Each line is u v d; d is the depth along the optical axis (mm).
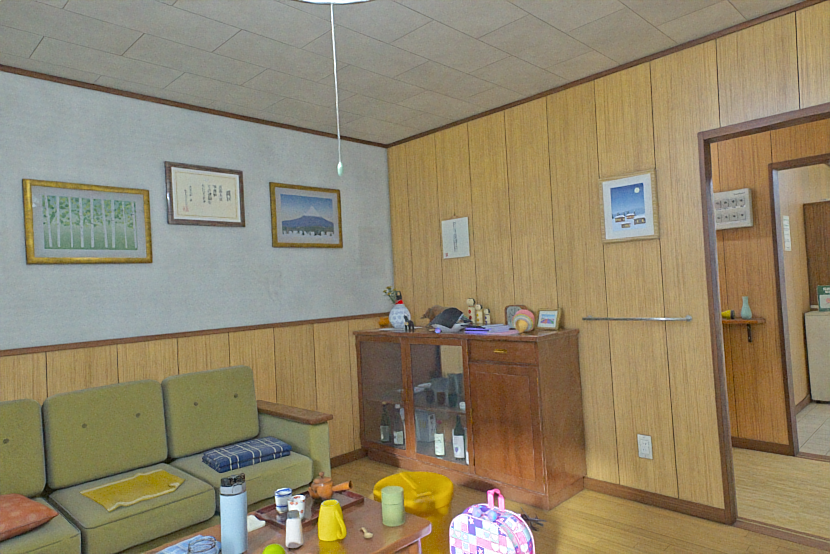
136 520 2237
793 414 3811
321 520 1855
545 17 2503
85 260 2911
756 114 2672
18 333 2719
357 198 4274
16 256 2730
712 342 2814
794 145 3721
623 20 2584
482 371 3269
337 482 3663
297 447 2963
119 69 2828
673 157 2937
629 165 3102
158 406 2849
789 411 3765
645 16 2560
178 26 2413
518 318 3235
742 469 3554
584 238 3302
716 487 2835
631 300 3110
